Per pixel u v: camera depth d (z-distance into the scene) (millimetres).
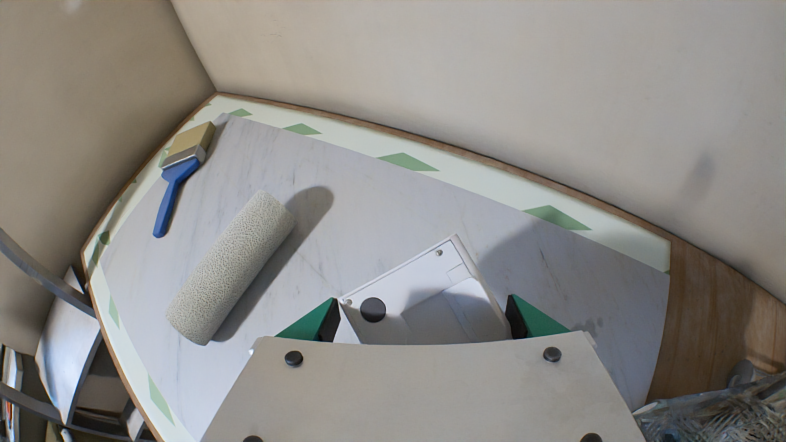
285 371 78
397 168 370
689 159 196
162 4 386
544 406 60
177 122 580
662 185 241
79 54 261
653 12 128
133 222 399
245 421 57
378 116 432
